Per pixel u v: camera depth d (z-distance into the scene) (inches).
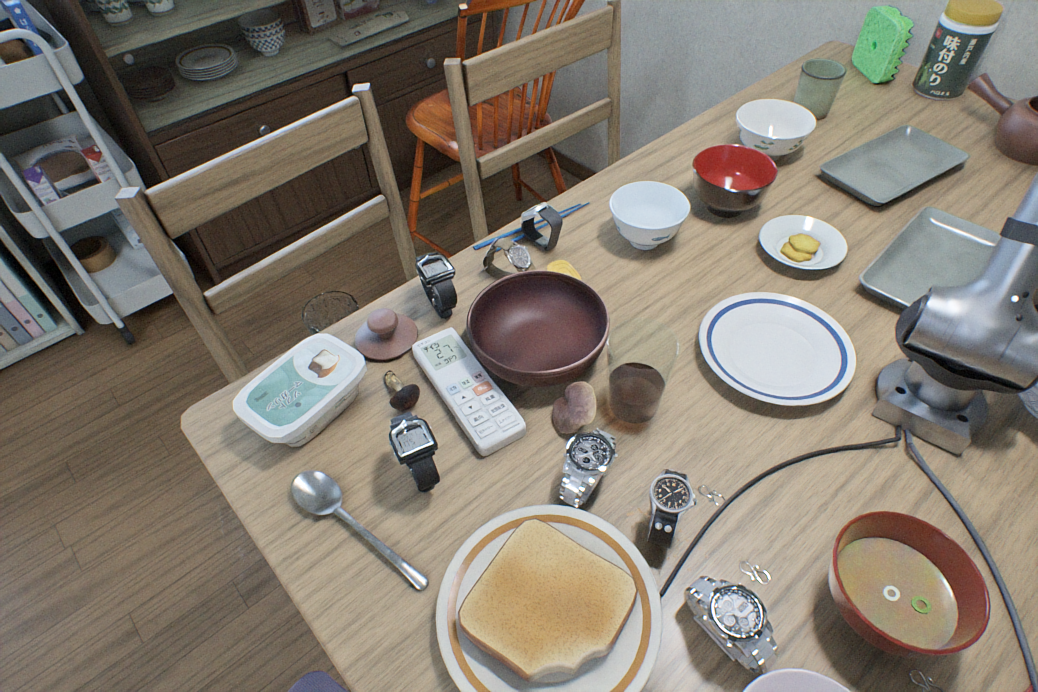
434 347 29.44
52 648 48.52
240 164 35.66
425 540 24.07
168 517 55.40
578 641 20.16
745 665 20.60
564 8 52.91
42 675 47.28
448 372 28.45
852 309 31.22
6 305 64.81
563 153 86.64
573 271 32.40
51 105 66.91
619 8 47.22
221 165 34.90
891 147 39.86
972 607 19.88
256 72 69.25
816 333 29.56
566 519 23.63
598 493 25.13
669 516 22.08
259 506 25.21
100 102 68.12
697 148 40.92
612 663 20.58
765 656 19.59
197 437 27.45
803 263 33.15
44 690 46.60
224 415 28.18
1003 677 20.43
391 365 29.78
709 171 37.01
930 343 24.33
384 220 81.93
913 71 46.69
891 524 21.66
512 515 23.72
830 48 49.49
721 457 26.02
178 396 64.12
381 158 42.18
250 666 47.24
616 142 54.46
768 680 18.55
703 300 31.94
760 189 33.56
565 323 30.59
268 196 72.15
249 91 66.46
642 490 25.15
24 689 46.69
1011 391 23.85
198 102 65.25
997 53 44.90
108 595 51.06
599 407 27.84
